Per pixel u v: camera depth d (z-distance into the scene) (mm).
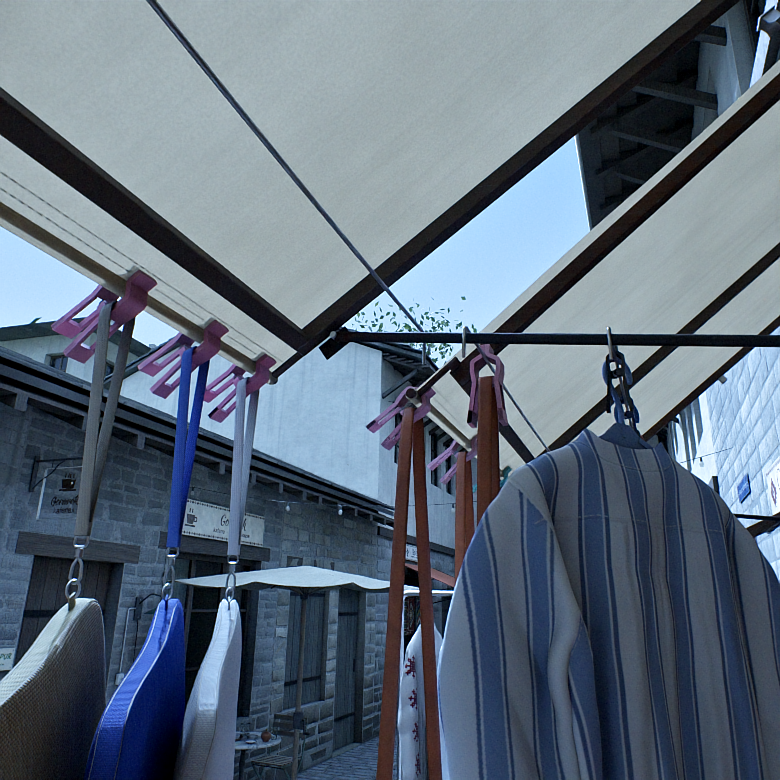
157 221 512
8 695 382
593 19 628
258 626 7225
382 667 10384
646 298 1058
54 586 4953
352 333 733
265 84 493
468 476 1077
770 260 1326
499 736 538
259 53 472
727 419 5184
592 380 1227
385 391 11538
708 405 6328
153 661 509
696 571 686
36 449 4760
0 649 4330
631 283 996
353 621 9859
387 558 11032
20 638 4648
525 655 576
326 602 8888
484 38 570
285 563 7881
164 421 5864
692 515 709
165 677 523
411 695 2087
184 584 5884
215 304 645
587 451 666
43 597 4855
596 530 641
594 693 563
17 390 4150
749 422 4236
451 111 618
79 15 397
